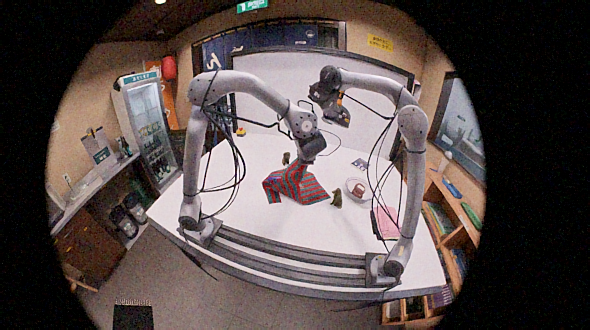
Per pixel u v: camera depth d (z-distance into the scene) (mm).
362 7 392
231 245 475
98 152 676
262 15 762
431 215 461
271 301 842
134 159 1074
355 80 214
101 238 667
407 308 355
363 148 1027
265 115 1176
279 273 358
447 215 399
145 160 1210
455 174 363
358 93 772
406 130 153
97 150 661
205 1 531
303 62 777
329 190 683
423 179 156
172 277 921
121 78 588
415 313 296
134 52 743
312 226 528
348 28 621
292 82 917
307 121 280
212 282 953
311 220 551
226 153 1015
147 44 834
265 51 785
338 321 624
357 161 881
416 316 279
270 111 1139
